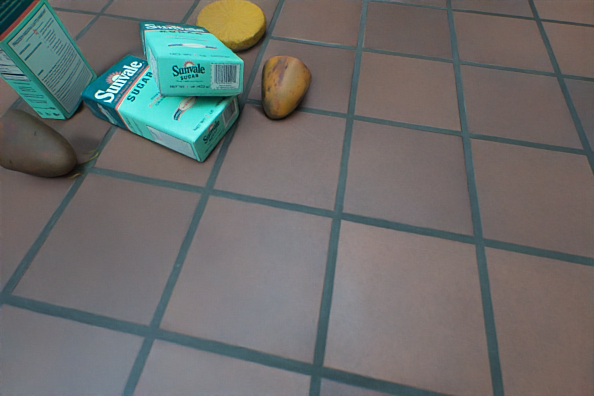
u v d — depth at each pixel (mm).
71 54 377
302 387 245
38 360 253
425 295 283
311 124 390
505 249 307
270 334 265
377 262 298
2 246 302
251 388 244
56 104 364
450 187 343
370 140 377
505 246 308
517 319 273
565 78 440
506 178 350
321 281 288
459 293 284
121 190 337
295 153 366
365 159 362
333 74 439
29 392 241
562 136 384
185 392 242
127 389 243
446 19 514
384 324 270
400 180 347
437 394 244
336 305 277
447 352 259
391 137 380
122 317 270
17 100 406
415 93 421
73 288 283
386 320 271
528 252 305
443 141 378
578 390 246
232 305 276
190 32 385
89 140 372
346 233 313
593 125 394
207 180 345
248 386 245
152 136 356
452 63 455
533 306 279
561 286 288
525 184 346
